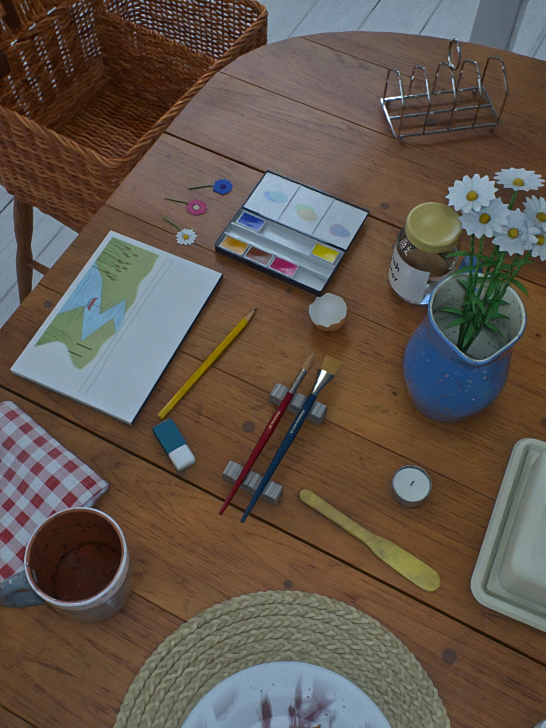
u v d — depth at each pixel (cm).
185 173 103.5
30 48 131.1
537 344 91.6
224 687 70.7
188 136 106.7
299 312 93.2
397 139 107.2
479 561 77.9
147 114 150.2
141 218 99.7
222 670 73.4
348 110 109.7
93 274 94.3
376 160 105.2
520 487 82.1
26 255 165.4
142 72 145.8
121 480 82.7
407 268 88.8
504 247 63.7
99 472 83.1
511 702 72.8
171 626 75.7
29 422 84.3
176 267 95.0
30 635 75.1
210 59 133.6
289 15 233.5
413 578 77.9
